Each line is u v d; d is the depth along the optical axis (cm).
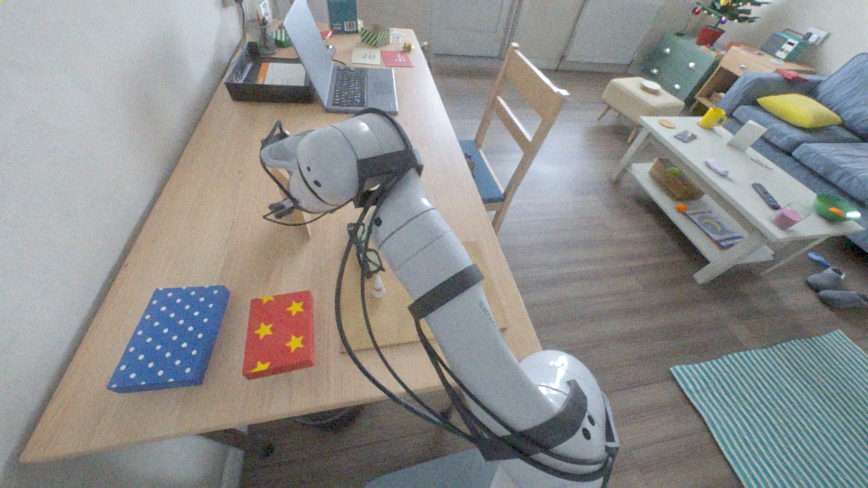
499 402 24.3
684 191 184.4
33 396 41.8
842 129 223.3
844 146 201.8
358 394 47.1
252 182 73.5
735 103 238.1
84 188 51.7
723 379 133.0
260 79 103.4
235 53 120.3
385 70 118.4
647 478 107.3
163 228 62.1
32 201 43.6
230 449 91.4
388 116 29.6
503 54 342.6
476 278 26.6
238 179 73.6
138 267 56.1
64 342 46.5
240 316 52.6
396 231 26.6
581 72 352.6
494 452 25.4
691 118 198.0
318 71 96.2
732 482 109.6
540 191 203.2
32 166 43.9
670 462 111.3
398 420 109.5
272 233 64.6
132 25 65.8
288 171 46.8
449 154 90.5
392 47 138.3
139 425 41.5
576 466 22.5
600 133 264.4
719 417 122.6
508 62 121.0
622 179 223.6
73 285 48.6
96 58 56.1
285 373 47.8
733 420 122.8
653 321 148.9
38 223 44.1
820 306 167.9
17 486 39.3
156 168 69.9
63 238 47.6
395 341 52.6
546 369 28.3
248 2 139.7
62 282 46.9
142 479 59.2
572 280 159.0
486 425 25.6
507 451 24.5
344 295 57.0
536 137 105.8
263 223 66.0
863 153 199.3
